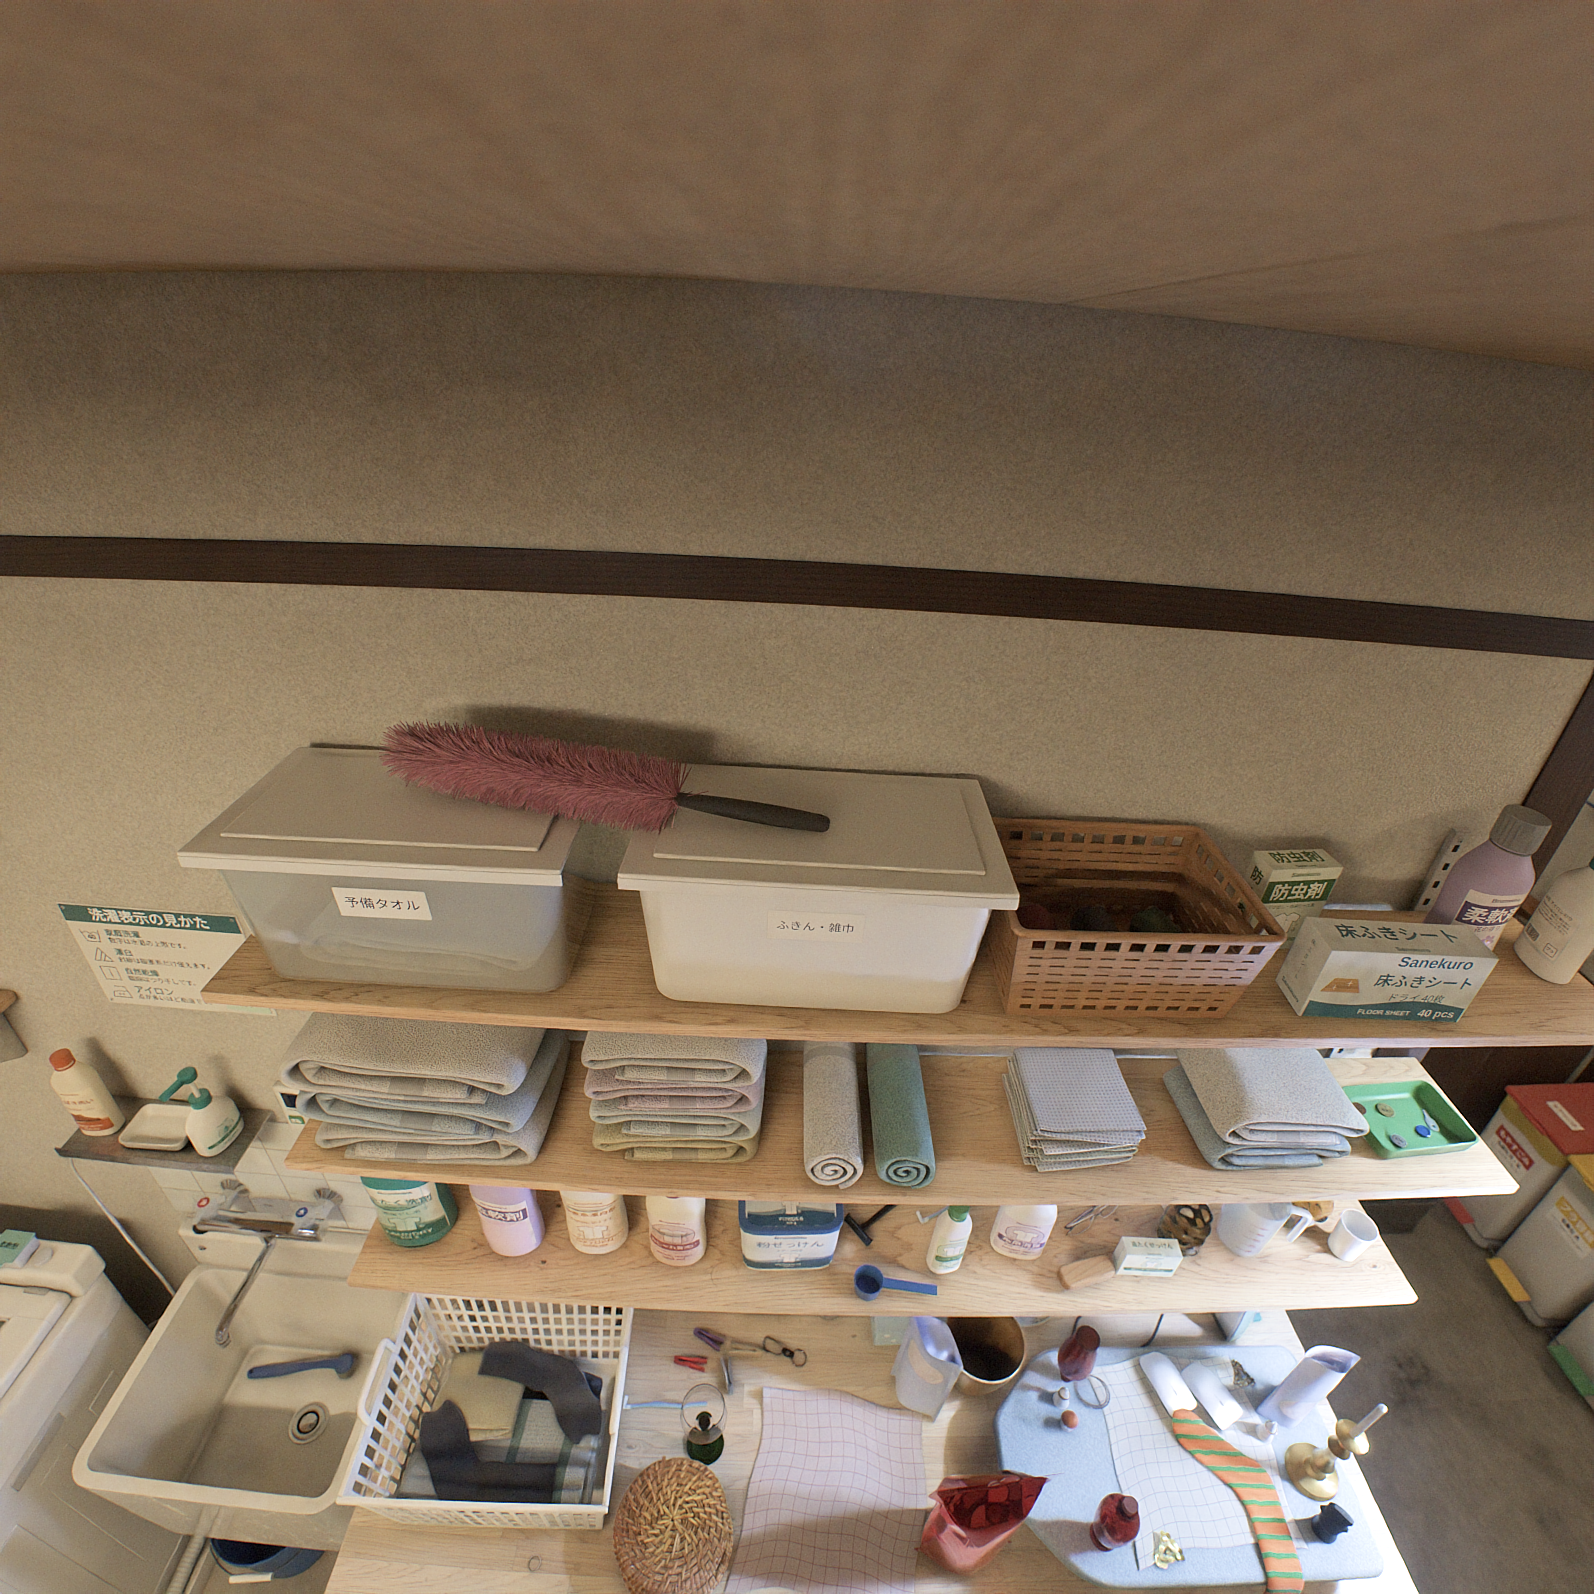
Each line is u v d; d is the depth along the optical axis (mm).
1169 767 980
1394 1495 1846
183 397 759
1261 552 845
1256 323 700
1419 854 1051
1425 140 171
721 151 243
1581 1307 2150
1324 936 861
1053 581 859
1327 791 998
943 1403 1299
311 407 767
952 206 309
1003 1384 1292
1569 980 945
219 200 339
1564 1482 1856
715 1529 1131
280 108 201
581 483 810
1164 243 347
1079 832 993
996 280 564
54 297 709
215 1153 1229
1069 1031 857
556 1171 1003
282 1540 1321
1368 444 786
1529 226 235
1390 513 822
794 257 513
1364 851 1047
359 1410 1084
